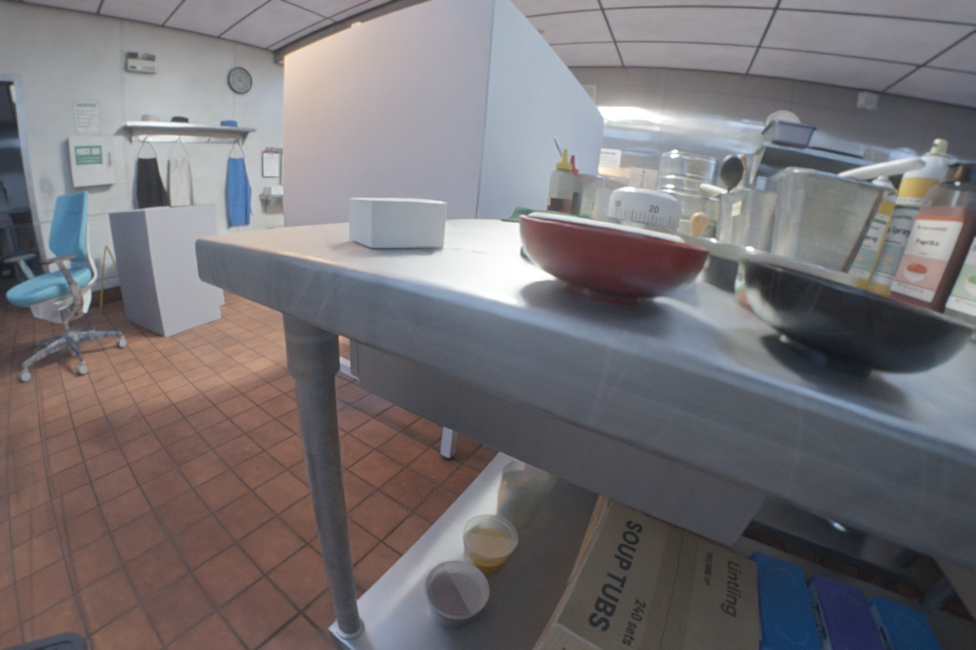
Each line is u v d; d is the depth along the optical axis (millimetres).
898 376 90
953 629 382
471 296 135
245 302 3105
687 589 352
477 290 137
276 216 4332
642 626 317
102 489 1020
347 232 308
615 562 400
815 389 76
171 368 1885
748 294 114
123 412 1447
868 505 67
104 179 2501
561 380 121
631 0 1815
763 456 86
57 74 1940
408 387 417
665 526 449
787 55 1803
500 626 580
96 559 783
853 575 771
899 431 60
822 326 81
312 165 1339
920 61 1197
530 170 1198
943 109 1431
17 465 1011
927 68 1216
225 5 2291
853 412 68
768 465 85
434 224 228
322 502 394
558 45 2783
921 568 532
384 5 2500
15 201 4161
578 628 323
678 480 261
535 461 344
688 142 2864
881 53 1314
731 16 1631
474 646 544
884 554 597
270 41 3158
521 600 631
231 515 1039
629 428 111
